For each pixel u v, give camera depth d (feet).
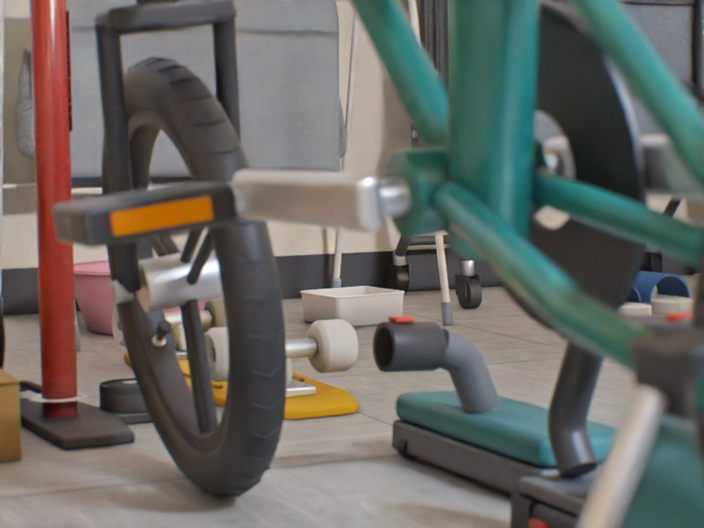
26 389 5.186
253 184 2.711
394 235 9.320
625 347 1.757
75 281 7.413
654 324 3.066
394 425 4.446
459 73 2.237
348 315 7.560
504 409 4.171
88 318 7.462
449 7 2.230
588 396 3.383
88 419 4.899
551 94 2.406
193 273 3.832
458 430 4.107
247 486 3.762
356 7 2.591
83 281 7.346
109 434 4.653
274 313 3.446
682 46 9.243
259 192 2.690
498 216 2.174
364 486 4.055
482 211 2.174
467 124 2.255
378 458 4.414
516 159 2.272
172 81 3.637
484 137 2.251
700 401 1.633
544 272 1.955
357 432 4.817
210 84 8.150
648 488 2.930
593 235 2.367
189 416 4.106
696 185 2.142
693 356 1.640
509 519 3.678
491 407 4.075
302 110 8.367
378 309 7.654
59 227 2.722
